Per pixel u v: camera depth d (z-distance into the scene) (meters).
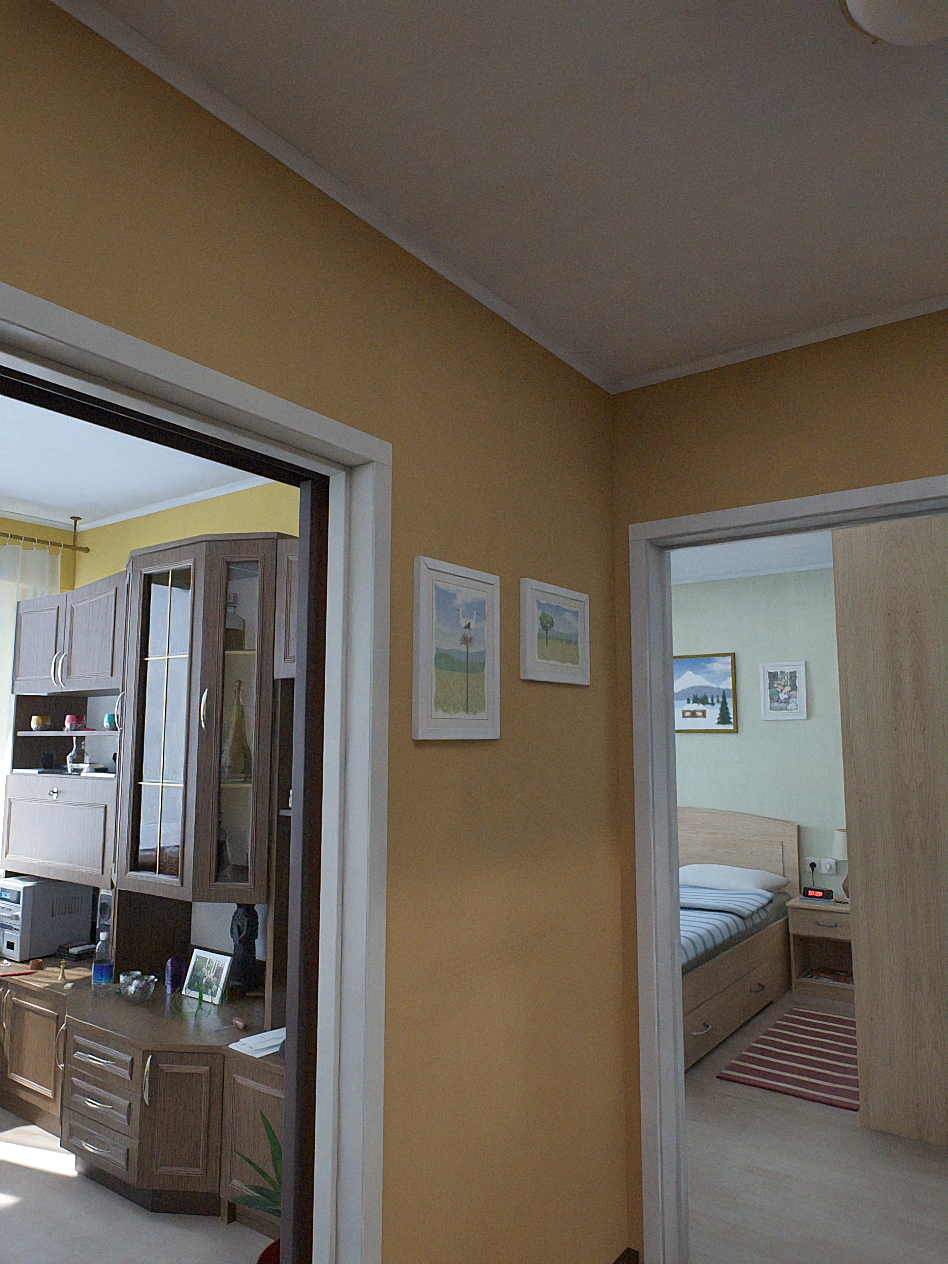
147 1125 2.576
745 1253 2.386
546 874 2.116
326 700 1.691
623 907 2.421
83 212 1.228
